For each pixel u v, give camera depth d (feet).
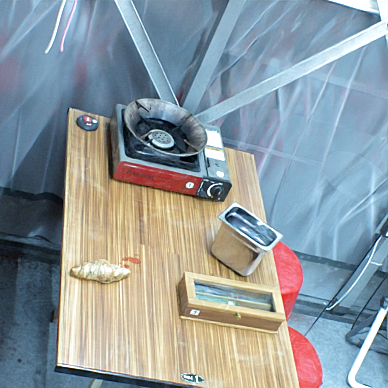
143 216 8.779
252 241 8.295
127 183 9.064
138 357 7.449
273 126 15.570
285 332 8.301
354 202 14.740
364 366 11.965
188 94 9.762
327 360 11.798
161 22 10.501
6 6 10.162
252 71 11.794
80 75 10.898
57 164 11.774
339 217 13.504
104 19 10.420
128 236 8.491
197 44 15.020
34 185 11.979
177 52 15.094
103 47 10.665
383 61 12.490
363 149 16.084
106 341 7.452
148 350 7.543
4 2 10.128
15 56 10.599
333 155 12.640
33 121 11.293
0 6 10.157
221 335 7.974
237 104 9.829
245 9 12.144
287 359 8.048
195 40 14.967
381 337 12.517
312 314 12.297
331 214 14.258
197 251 8.685
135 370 7.336
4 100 10.995
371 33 9.360
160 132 9.342
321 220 12.574
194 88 9.716
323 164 12.516
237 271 8.591
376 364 12.077
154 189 9.148
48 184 11.986
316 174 14.947
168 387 7.391
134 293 7.971
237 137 14.915
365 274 11.862
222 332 8.006
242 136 14.991
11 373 9.877
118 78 10.967
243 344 7.989
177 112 9.528
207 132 9.693
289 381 7.859
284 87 15.725
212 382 7.536
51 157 11.690
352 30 12.876
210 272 8.530
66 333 7.363
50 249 11.349
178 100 15.100
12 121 11.270
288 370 7.952
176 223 8.879
